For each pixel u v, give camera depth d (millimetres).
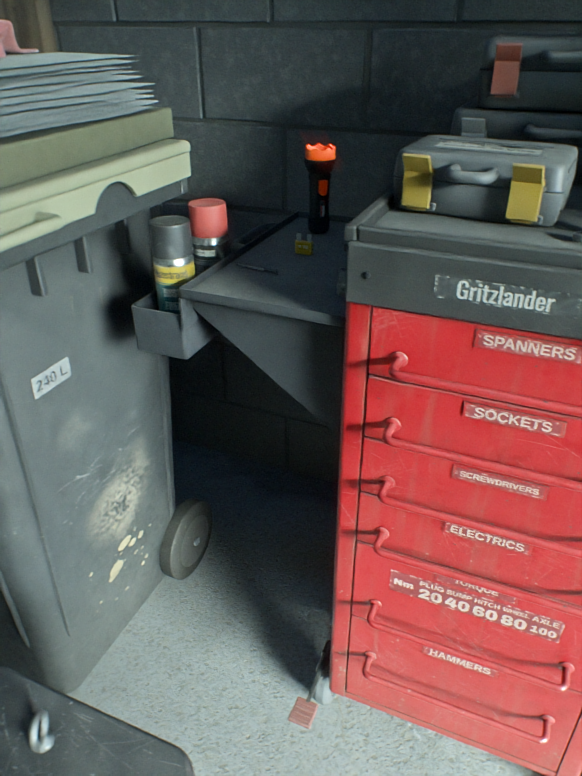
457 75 1223
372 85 1294
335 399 892
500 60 878
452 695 1031
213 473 1917
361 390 808
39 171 837
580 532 781
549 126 904
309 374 889
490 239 659
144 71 1479
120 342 1105
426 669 1025
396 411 803
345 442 861
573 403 703
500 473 786
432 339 734
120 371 1127
